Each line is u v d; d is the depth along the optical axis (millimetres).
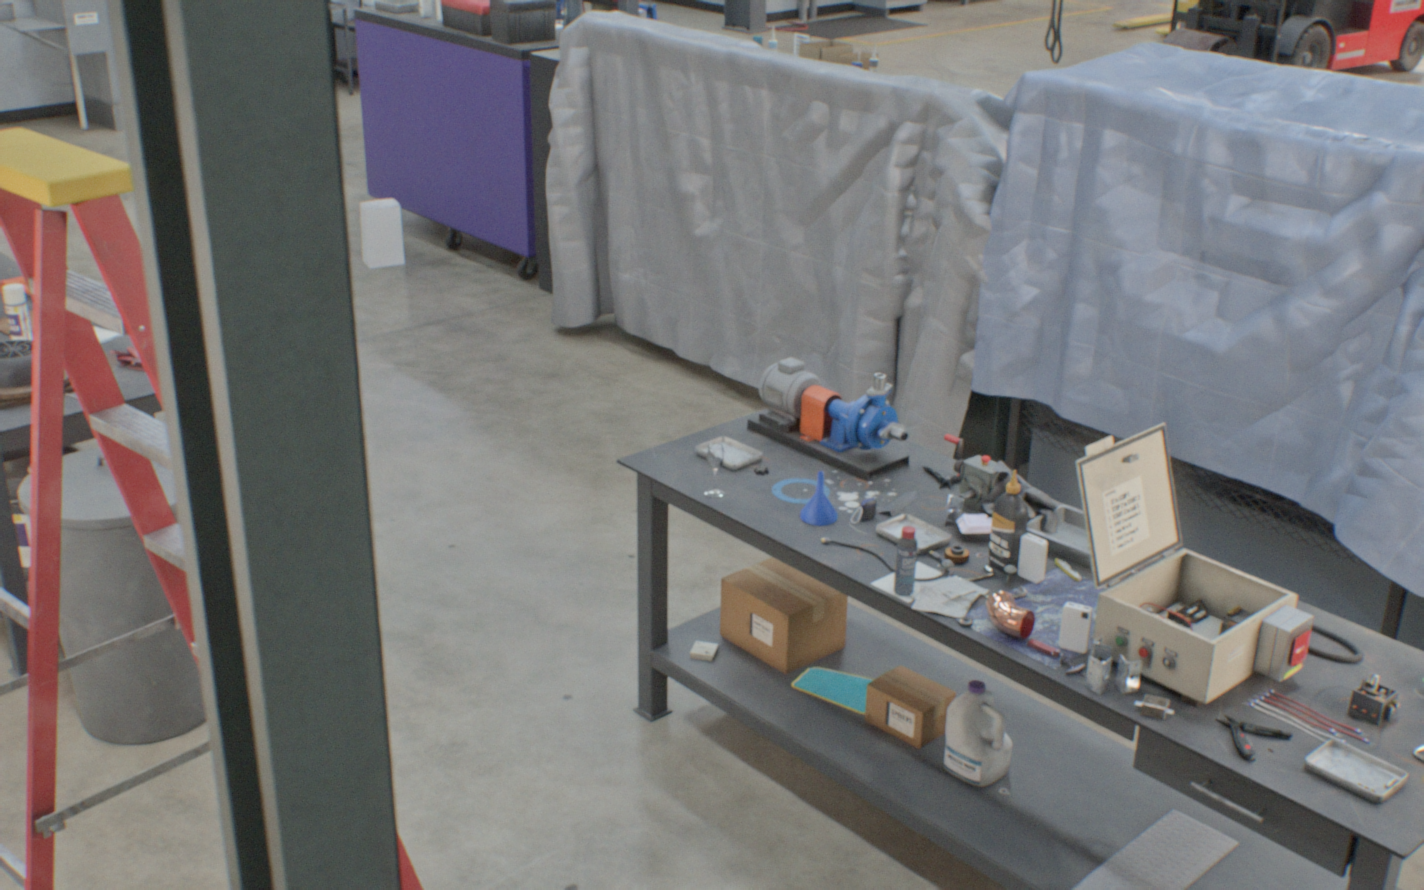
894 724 4456
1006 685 4720
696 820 4514
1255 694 3564
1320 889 3903
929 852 4403
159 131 745
